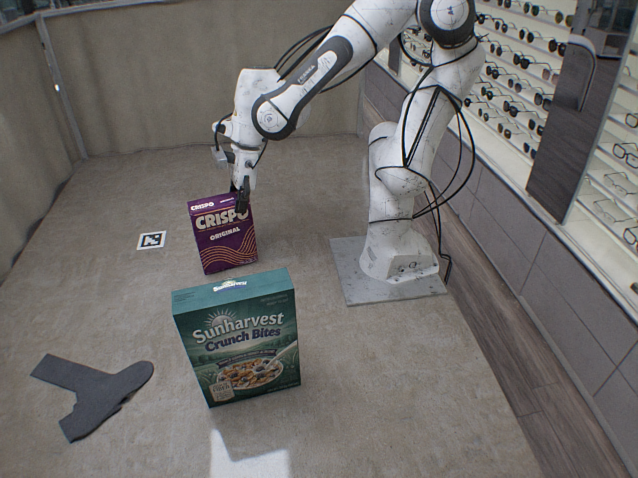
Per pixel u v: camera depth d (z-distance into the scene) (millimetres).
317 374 860
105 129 1711
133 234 1279
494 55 1957
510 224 1903
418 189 831
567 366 1628
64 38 1434
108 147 1769
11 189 1223
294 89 778
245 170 959
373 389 827
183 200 1435
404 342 921
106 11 1409
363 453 718
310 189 1472
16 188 1248
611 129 1456
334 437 746
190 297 641
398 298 1021
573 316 1501
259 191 1469
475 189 2210
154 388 834
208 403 785
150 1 1383
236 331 677
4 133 1171
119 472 687
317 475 688
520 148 1879
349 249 1179
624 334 1237
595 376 1384
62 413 779
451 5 648
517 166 2016
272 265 1146
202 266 1149
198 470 696
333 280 1092
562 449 1368
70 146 1673
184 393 826
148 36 1489
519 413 1505
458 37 691
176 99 1671
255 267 1141
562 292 1561
